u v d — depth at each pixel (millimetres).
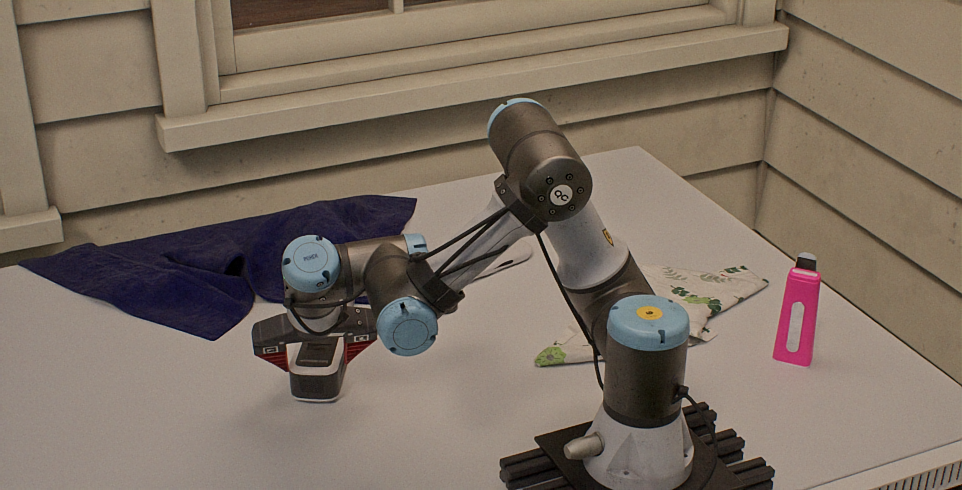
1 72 2052
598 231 1486
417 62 2376
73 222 2250
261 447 1615
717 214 2164
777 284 1967
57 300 1915
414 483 1556
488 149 2533
